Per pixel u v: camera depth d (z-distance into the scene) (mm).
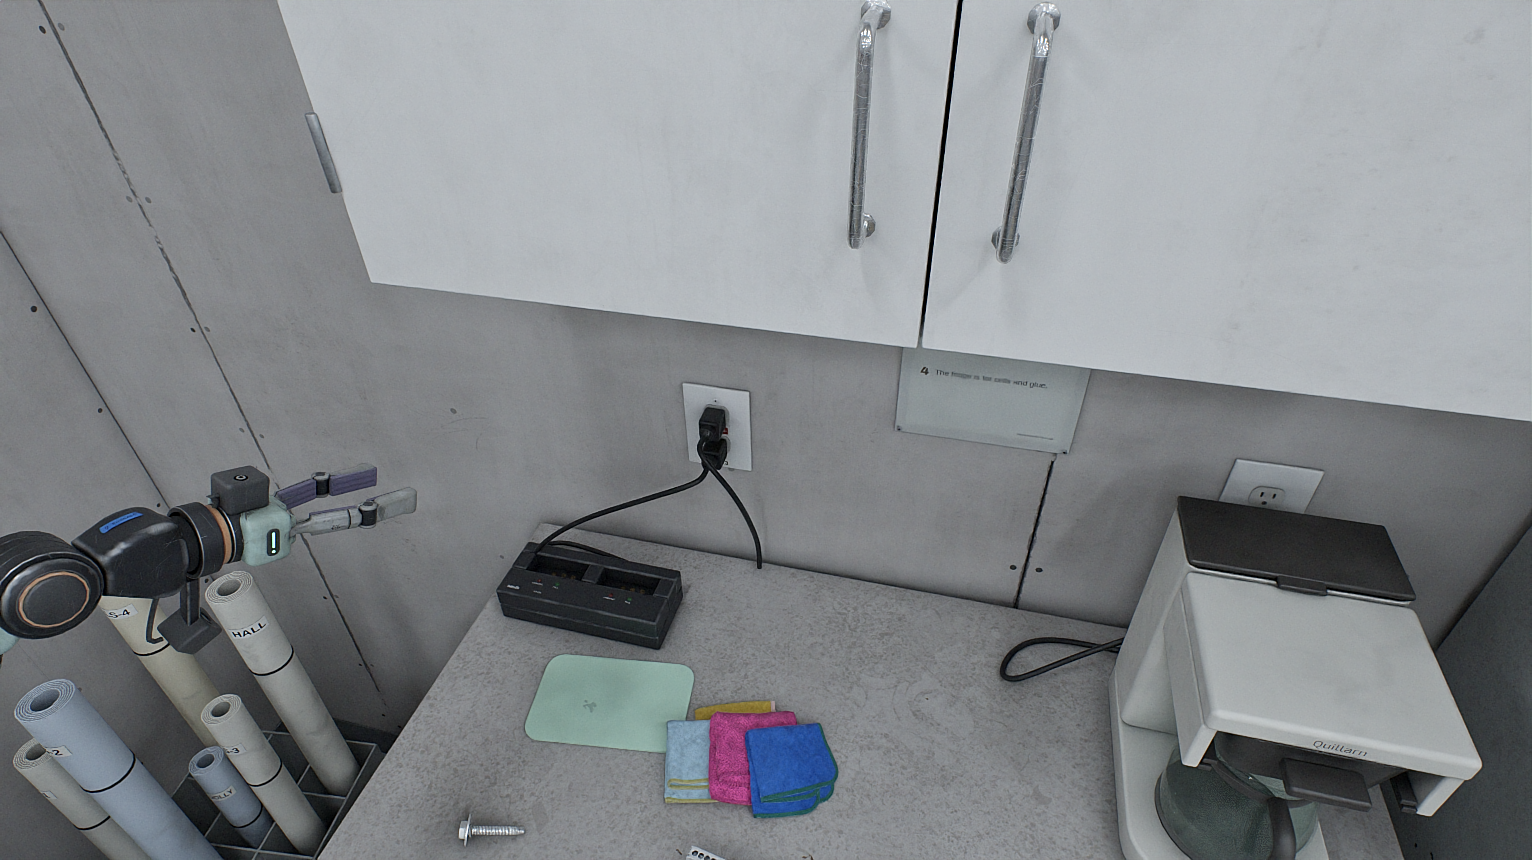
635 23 524
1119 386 925
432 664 1679
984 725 1001
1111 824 905
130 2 952
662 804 932
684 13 513
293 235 1098
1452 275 491
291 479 1424
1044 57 442
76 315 1309
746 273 611
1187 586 782
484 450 1255
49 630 446
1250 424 912
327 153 638
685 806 929
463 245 661
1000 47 480
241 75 973
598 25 531
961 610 1139
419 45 570
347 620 1660
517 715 1023
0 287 1246
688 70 534
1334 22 434
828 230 575
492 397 1184
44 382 1326
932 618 1129
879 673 1061
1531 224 466
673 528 1252
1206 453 947
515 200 624
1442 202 470
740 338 1015
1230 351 553
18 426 1298
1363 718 664
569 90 562
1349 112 456
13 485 1303
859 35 461
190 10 939
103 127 1071
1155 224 517
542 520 1319
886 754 974
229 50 957
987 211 539
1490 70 429
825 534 1178
